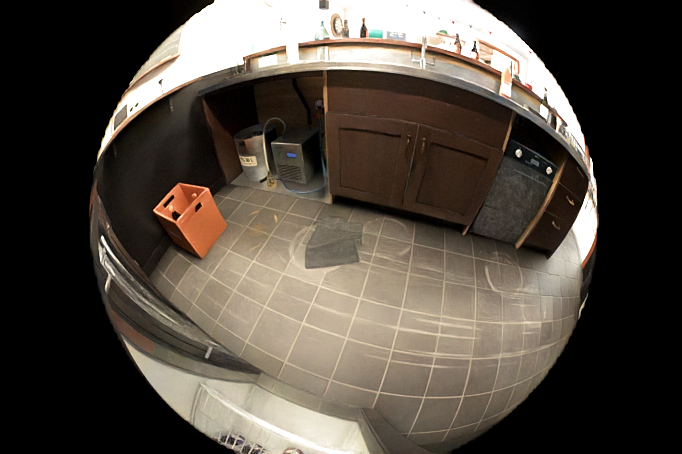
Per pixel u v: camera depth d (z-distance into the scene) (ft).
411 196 3.573
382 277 3.211
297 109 4.934
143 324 0.463
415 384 1.937
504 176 2.656
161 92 2.019
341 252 3.549
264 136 4.403
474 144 2.462
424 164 3.046
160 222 3.086
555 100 3.157
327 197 4.626
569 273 2.528
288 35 2.750
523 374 1.380
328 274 3.259
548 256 3.031
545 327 1.890
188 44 1.774
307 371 2.147
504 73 2.123
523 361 1.616
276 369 2.122
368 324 2.656
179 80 2.337
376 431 0.649
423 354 2.262
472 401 1.472
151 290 1.477
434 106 2.378
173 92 2.026
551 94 3.312
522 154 2.217
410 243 3.693
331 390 1.953
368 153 3.292
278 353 2.301
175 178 3.406
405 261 3.413
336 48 3.425
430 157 2.946
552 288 2.478
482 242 3.645
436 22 6.138
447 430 1.162
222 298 2.836
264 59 3.906
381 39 2.905
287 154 4.407
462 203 3.285
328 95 2.778
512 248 3.467
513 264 3.167
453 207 3.421
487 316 2.510
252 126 4.979
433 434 1.183
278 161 4.641
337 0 5.408
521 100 2.520
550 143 2.057
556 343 1.328
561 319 1.738
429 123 2.595
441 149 2.778
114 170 1.489
